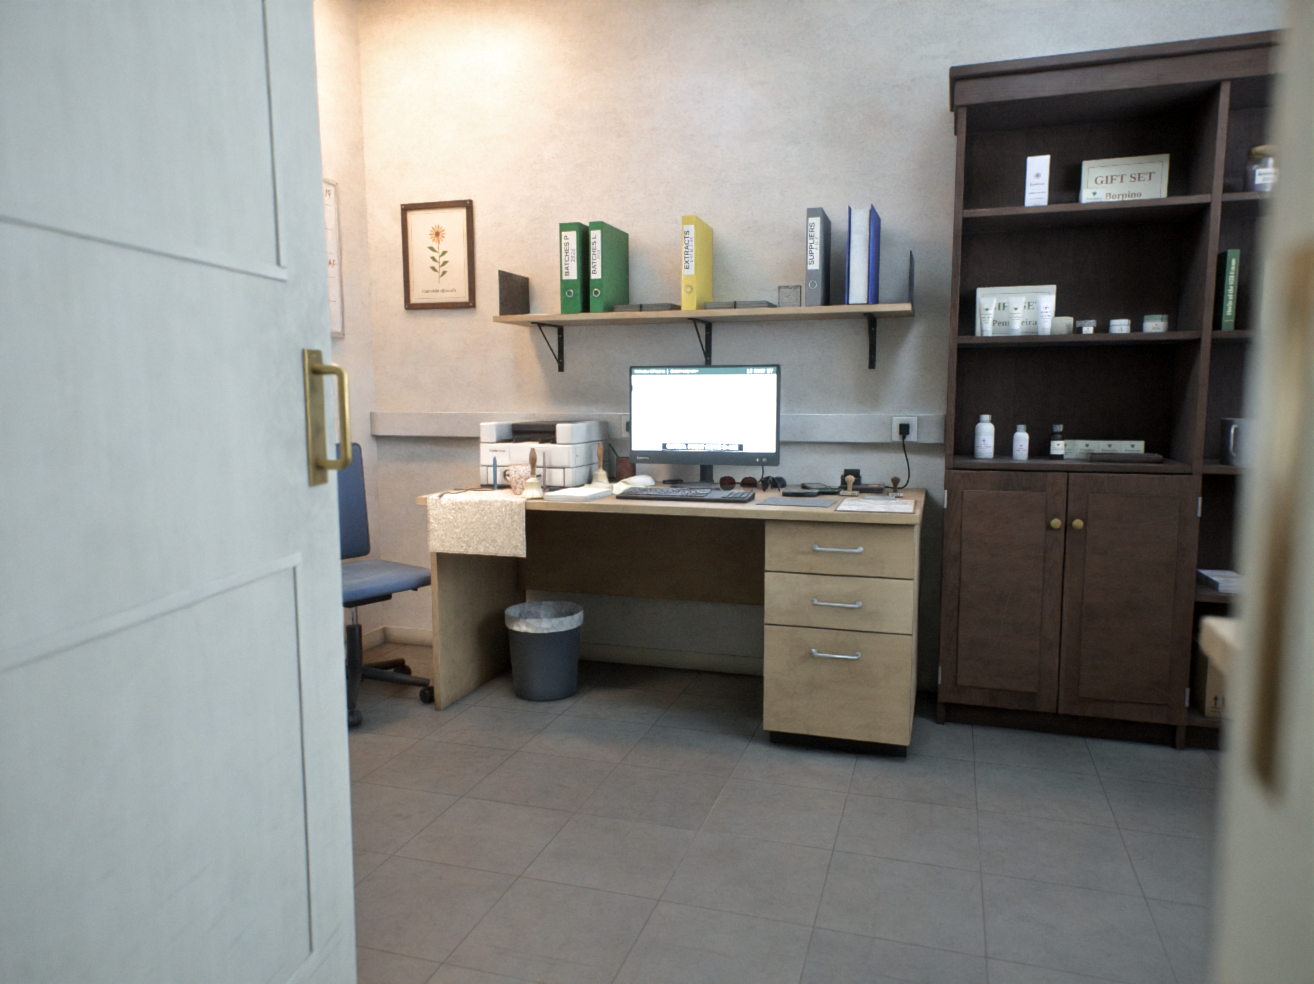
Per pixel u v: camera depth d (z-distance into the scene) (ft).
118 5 3.197
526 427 11.222
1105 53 8.701
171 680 3.498
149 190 3.350
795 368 11.135
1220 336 8.800
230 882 3.899
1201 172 9.098
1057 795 8.251
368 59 12.377
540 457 10.728
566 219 11.795
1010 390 10.372
